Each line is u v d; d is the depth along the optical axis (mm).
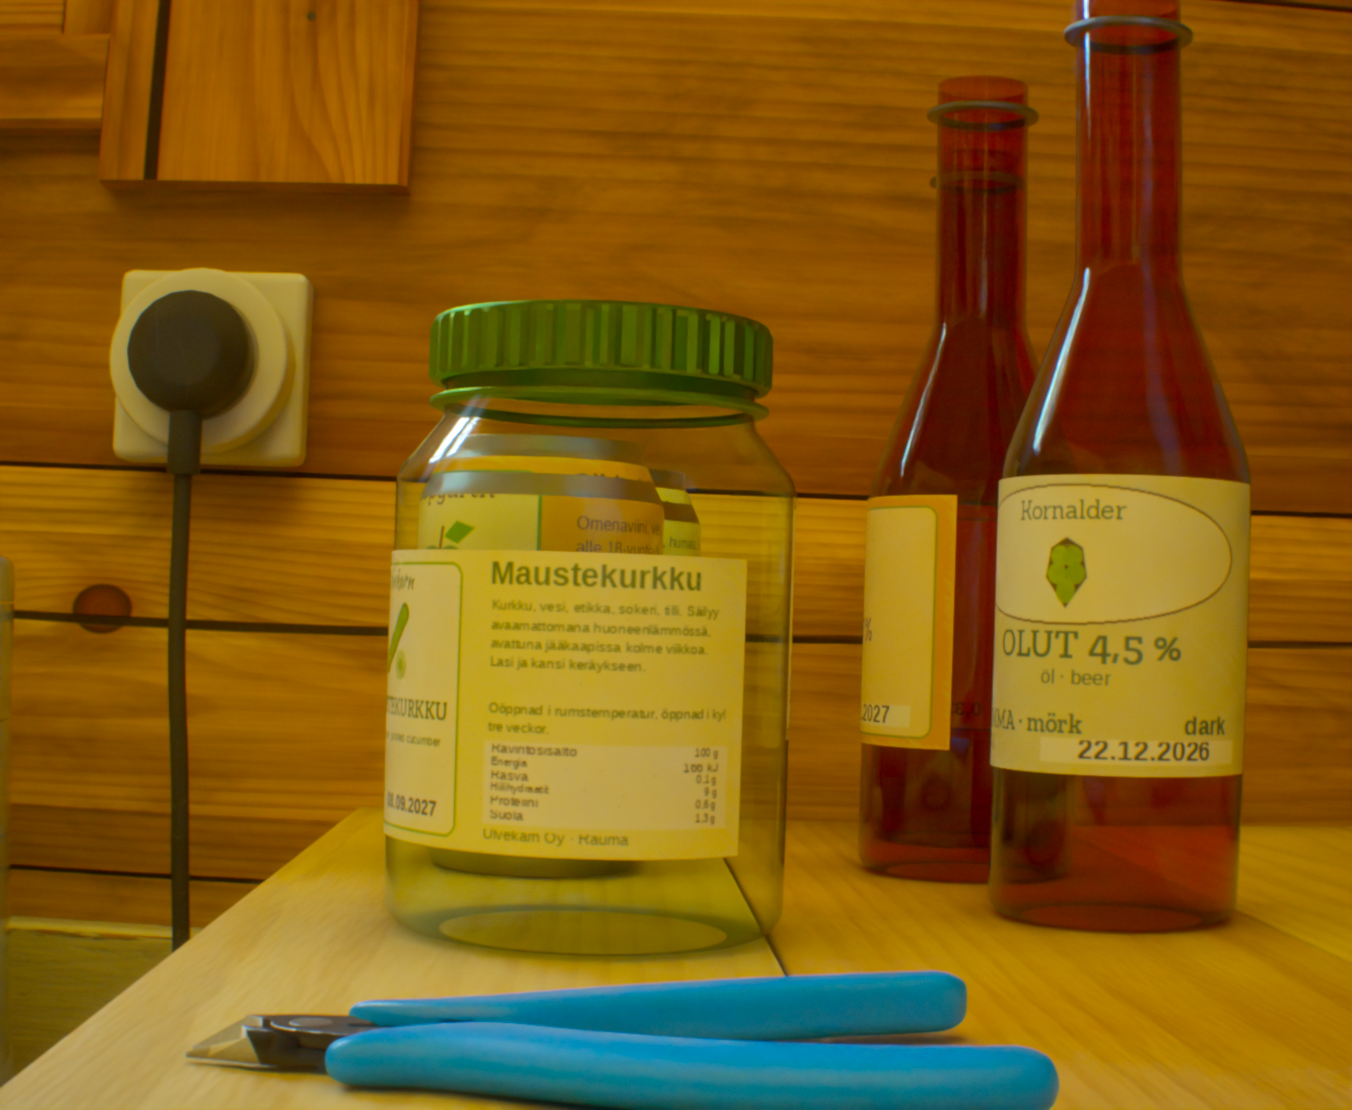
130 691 729
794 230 748
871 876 573
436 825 422
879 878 568
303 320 717
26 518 731
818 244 749
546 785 412
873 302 749
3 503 733
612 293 744
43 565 729
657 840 415
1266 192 759
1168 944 452
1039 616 480
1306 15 770
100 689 728
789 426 746
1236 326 756
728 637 424
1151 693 468
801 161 749
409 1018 313
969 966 419
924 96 753
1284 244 758
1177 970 416
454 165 743
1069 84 756
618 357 423
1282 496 761
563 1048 283
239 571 733
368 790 732
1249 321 756
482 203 743
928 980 337
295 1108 276
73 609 729
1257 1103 293
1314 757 751
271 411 698
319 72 722
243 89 720
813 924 476
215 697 731
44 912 726
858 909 504
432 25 744
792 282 748
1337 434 756
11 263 733
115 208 736
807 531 748
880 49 753
